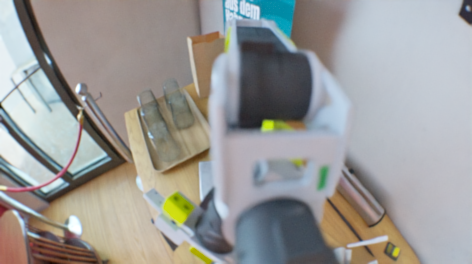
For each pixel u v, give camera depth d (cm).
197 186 44.5
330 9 31.6
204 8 83.7
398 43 22.1
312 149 9.1
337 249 31.8
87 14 54.3
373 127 35.5
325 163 9.4
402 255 27.9
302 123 58.5
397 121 28.8
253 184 10.1
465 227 11.8
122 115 108.8
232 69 10.7
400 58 23.1
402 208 31.7
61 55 57.0
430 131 21.6
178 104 62.4
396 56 23.7
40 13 34.4
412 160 27.2
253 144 8.9
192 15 90.9
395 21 20.4
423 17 14.8
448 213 17.6
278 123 17.5
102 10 58.4
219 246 15.5
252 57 10.7
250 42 10.5
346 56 34.6
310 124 13.3
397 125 29.1
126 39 78.0
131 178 134.5
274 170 11.1
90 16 56.1
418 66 20.2
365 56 30.2
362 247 32.5
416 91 22.4
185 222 17.7
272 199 10.0
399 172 31.3
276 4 31.0
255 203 10.2
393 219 35.1
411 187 28.4
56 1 37.6
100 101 91.1
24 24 30.3
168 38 93.2
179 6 82.4
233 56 11.0
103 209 113.6
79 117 65.0
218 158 8.9
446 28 11.6
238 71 10.6
